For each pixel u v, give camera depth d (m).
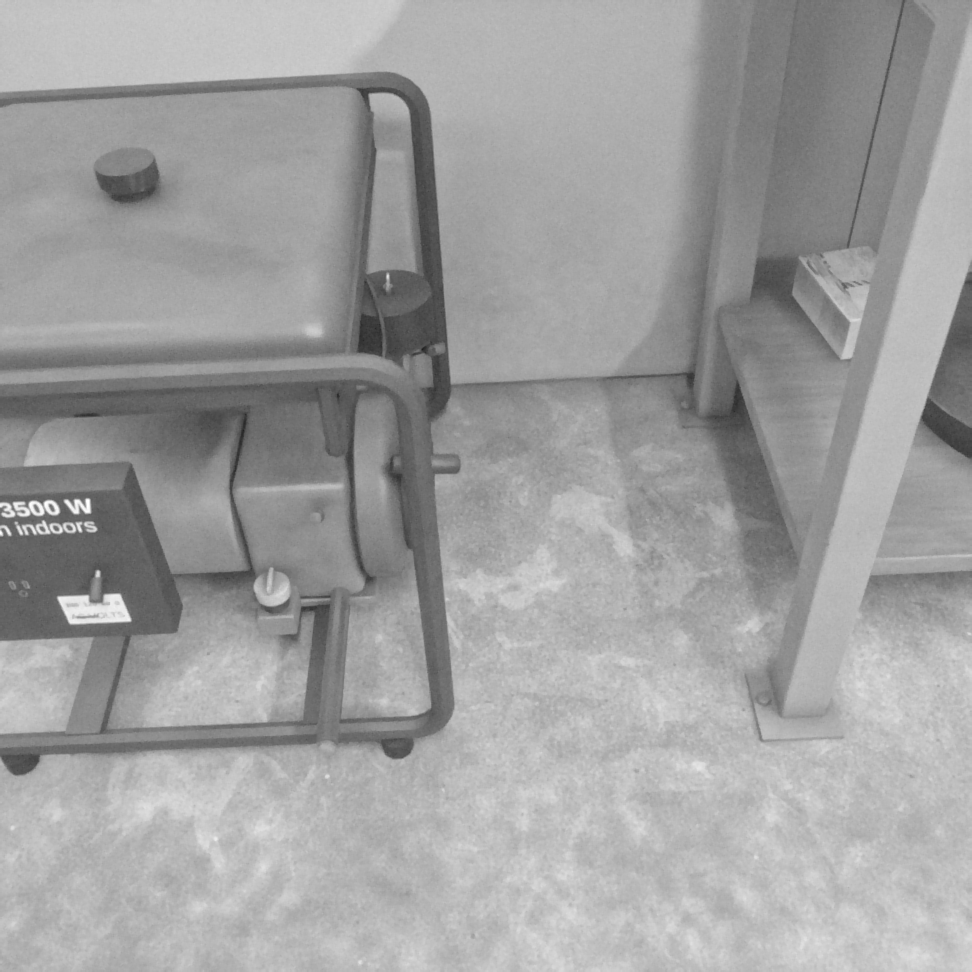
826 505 0.973
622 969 0.987
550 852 1.074
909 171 0.753
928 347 0.824
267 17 1.241
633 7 1.241
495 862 1.069
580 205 1.416
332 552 1.188
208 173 1.019
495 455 1.516
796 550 1.110
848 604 1.036
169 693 1.240
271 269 0.887
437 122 1.333
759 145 1.257
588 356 1.588
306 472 1.135
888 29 1.264
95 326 0.841
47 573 0.979
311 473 1.133
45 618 1.023
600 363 1.598
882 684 1.202
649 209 1.422
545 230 1.441
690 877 1.048
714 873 1.050
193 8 1.232
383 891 1.052
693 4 1.240
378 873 1.066
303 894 1.054
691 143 1.359
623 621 1.286
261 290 0.864
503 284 1.499
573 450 1.516
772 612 1.285
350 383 0.811
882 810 1.090
